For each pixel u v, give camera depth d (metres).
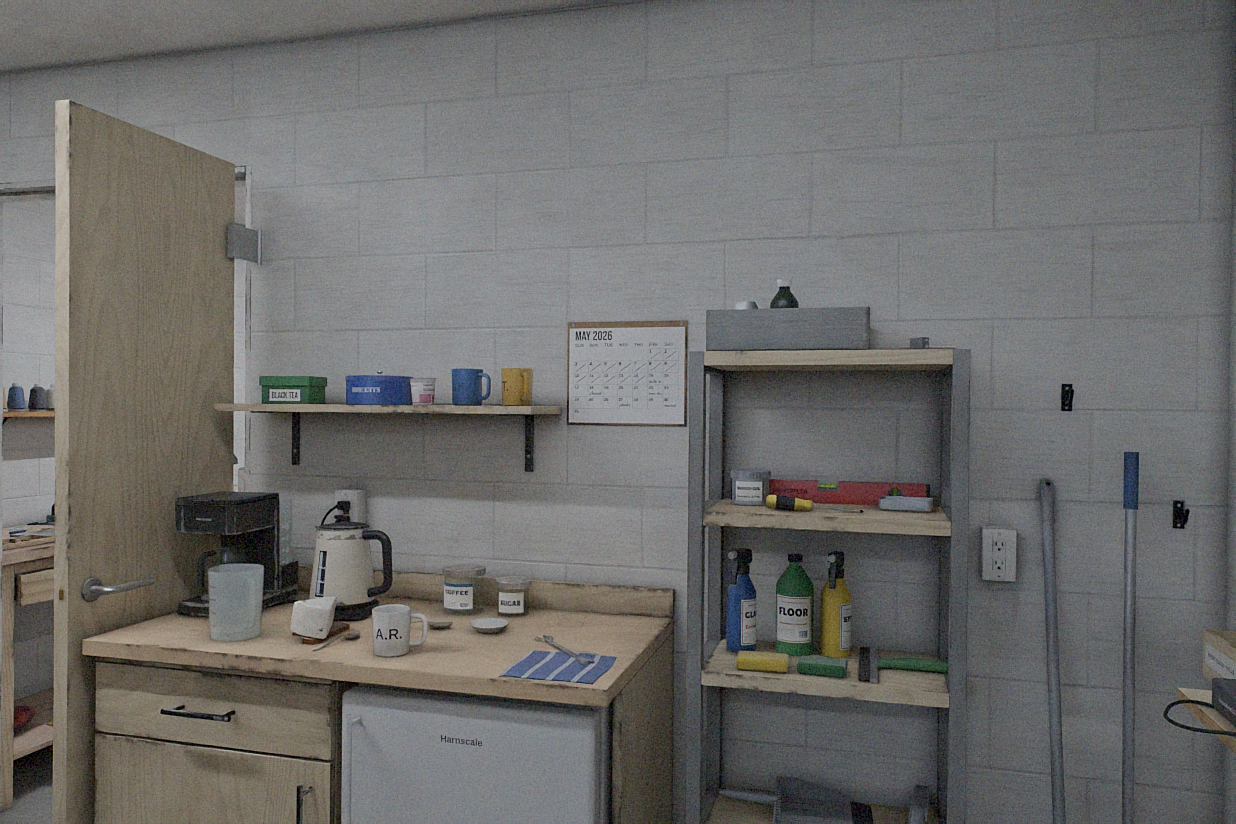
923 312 2.059
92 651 1.959
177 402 2.255
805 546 2.134
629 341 2.244
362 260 2.451
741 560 2.057
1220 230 1.898
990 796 2.027
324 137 2.481
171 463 2.238
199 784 1.921
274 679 1.872
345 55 2.461
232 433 2.450
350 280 2.462
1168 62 1.923
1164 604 1.930
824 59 2.116
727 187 2.179
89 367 2.001
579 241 2.282
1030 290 1.998
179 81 2.609
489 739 1.728
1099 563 1.964
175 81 2.613
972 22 2.028
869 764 2.097
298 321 2.507
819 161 2.120
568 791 1.686
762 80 2.155
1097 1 1.959
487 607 2.303
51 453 3.927
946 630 2.010
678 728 2.220
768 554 2.158
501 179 2.339
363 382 2.229
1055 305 1.984
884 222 2.081
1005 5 2.009
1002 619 2.017
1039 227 1.992
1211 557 1.906
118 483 2.081
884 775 2.088
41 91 2.745
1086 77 1.965
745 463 2.171
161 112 2.627
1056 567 1.987
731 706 2.184
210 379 2.367
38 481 3.867
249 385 2.551
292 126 2.508
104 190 2.036
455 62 2.373
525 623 2.136
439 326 2.390
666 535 2.225
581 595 2.265
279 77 2.518
